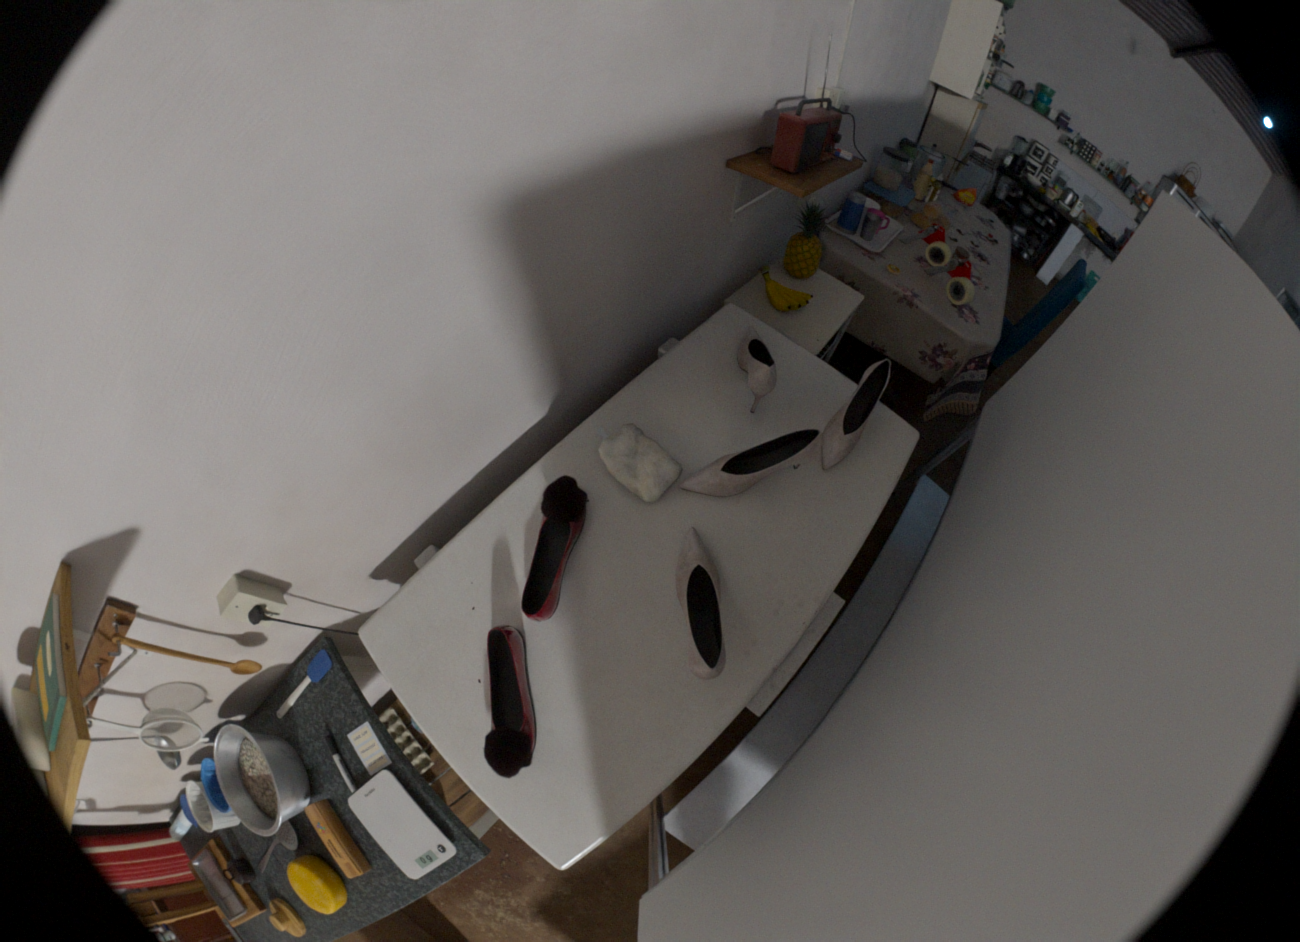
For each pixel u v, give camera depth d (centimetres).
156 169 9.8
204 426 27.3
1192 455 15.9
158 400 20.6
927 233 126.7
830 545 66.3
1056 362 64.7
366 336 42.0
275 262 26.6
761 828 47.6
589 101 42.1
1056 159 197.1
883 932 13.3
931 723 38.5
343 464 49.8
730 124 65.0
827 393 82.6
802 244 102.7
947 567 68.8
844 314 106.9
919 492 143.1
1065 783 12.7
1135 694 11.8
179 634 29.7
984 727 28.8
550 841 41.3
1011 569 46.2
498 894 81.2
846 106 80.7
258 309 27.7
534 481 72.8
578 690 55.0
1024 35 126.8
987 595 48.4
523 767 48.0
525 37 28.9
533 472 73.7
